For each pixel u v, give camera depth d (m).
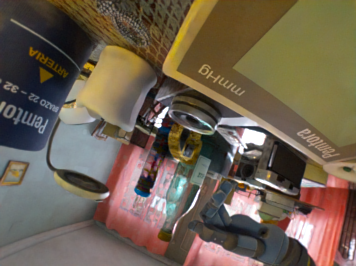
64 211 2.325
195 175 0.385
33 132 0.140
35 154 1.667
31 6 0.120
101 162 2.957
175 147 0.310
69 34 0.143
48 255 1.780
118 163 3.232
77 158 2.357
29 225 1.787
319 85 0.054
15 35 0.116
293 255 0.179
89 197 0.322
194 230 0.201
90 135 2.495
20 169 1.531
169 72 0.074
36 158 1.691
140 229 2.841
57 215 2.198
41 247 1.843
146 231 2.854
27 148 0.139
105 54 0.164
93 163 2.750
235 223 0.231
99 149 2.803
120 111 0.164
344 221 2.384
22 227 1.710
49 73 0.138
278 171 0.244
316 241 2.355
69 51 0.149
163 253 2.758
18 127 0.127
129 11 0.108
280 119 0.078
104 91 0.156
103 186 0.401
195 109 0.144
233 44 0.053
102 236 2.801
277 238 0.199
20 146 0.132
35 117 0.138
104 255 2.289
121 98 0.164
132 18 0.101
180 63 0.067
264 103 0.073
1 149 1.325
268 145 0.257
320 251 2.376
